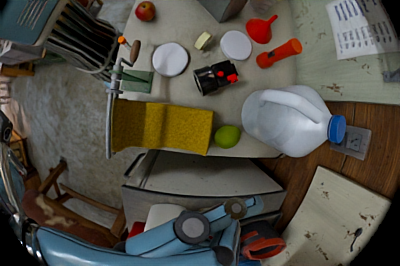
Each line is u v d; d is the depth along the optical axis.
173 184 0.331
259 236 0.234
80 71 1.136
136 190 0.267
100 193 1.252
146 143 0.305
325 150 0.247
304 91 0.192
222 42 0.348
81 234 0.472
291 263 0.137
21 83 0.964
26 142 1.055
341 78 0.197
